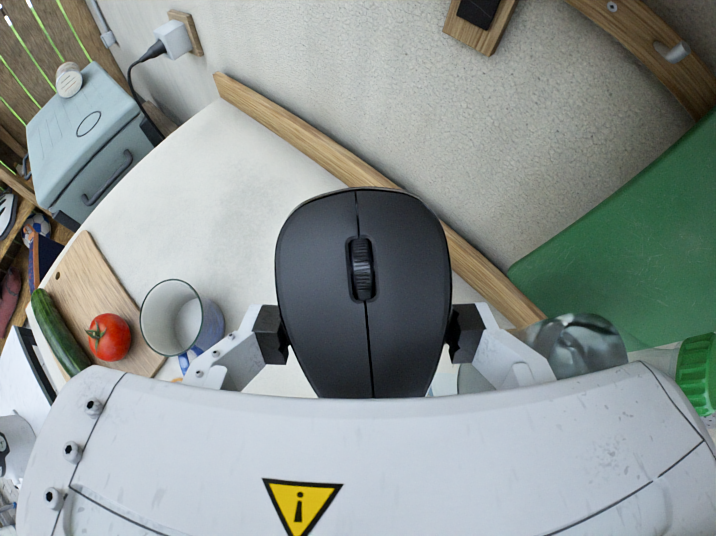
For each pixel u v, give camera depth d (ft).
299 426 0.189
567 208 0.702
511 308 1.160
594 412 0.172
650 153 0.393
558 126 0.548
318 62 0.928
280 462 0.164
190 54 1.474
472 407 0.198
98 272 1.116
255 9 0.833
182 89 2.132
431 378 0.317
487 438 0.174
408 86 0.782
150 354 1.041
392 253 0.280
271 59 1.070
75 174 1.563
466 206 1.040
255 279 1.220
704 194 0.235
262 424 0.188
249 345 0.310
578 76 0.414
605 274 0.532
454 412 0.195
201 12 1.009
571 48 0.376
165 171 1.350
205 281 1.198
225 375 0.255
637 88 0.323
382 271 0.277
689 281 0.339
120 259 1.187
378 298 0.278
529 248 0.946
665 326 0.446
